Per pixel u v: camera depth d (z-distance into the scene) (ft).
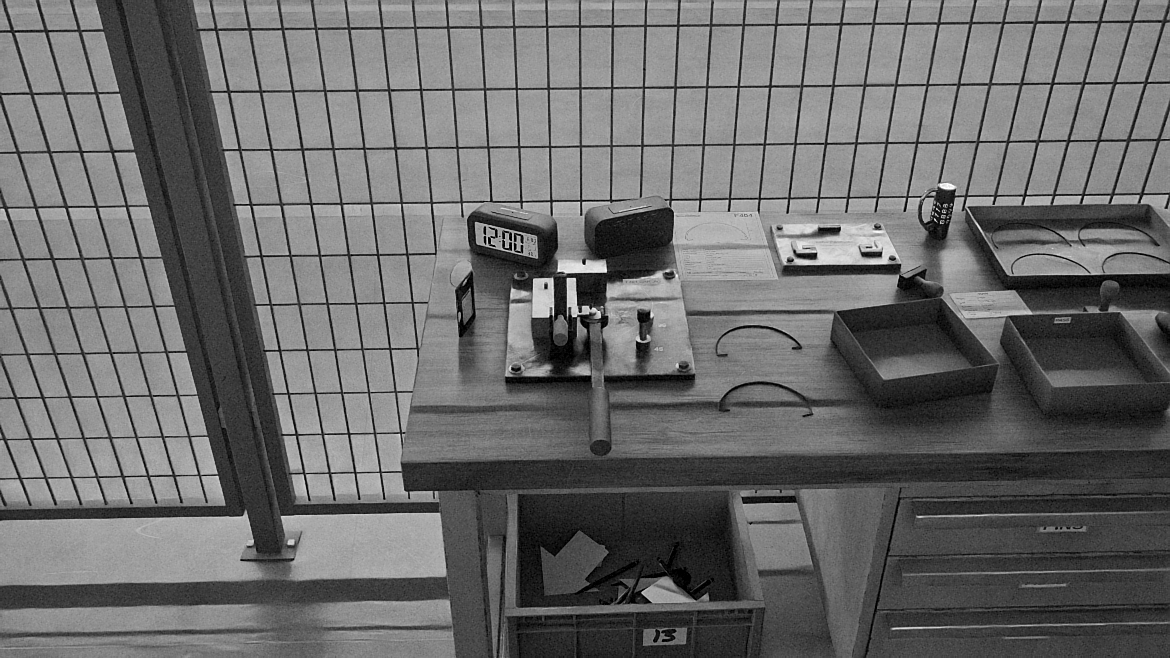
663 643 5.956
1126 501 4.796
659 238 5.700
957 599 5.163
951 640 5.327
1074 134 12.996
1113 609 5.220
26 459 8.326
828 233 5.785
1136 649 5.401
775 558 6.709
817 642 6.191
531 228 5.446
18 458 8.335
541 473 4.432
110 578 7.359
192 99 5.697
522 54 15.068
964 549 4.975
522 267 5.571
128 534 7.689
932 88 14.113
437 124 13.218
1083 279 5.388
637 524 6.673
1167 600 5.204
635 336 5.012
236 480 7.228
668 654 6.011
